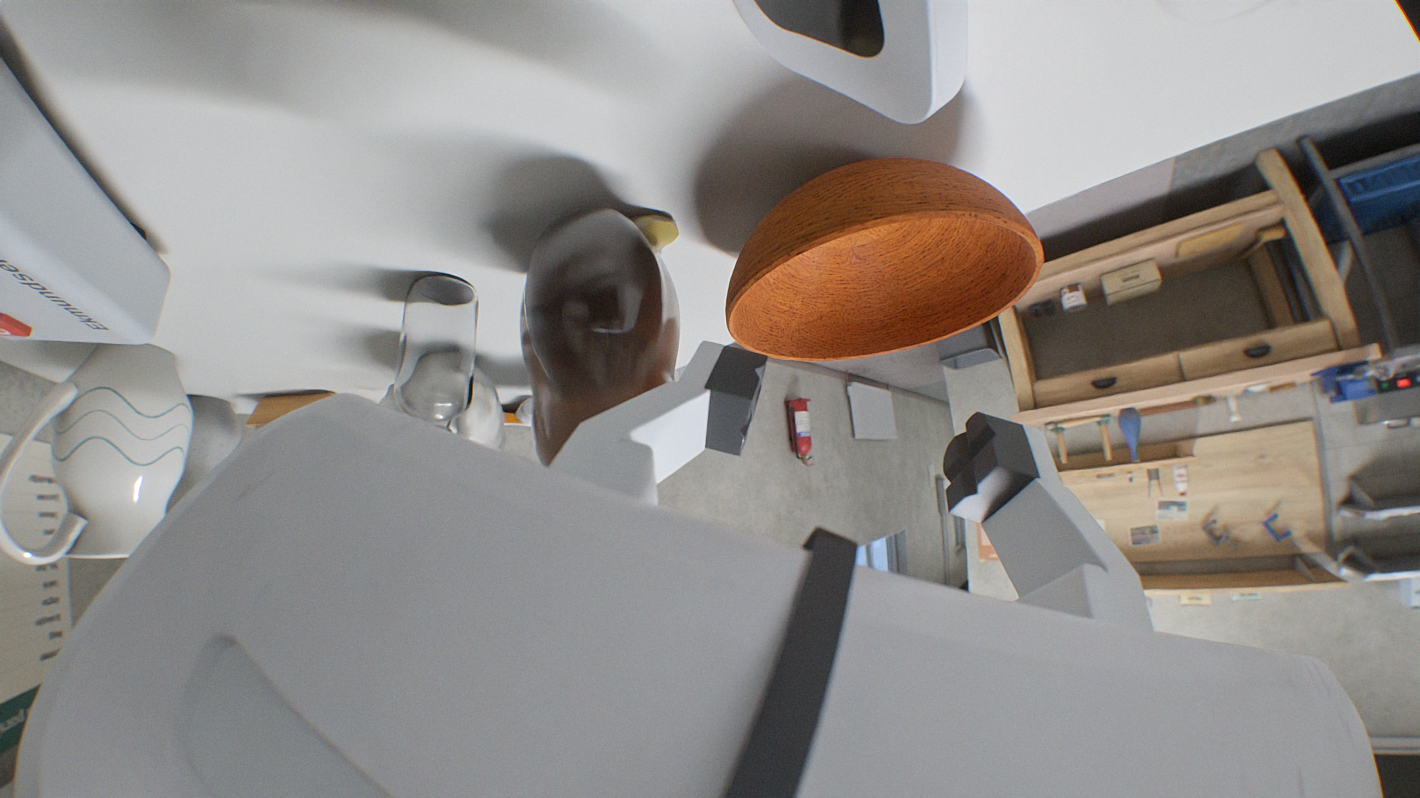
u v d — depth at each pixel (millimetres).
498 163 111
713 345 78
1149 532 1265
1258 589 744
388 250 144
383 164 98
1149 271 1052
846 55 55
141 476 141
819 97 94
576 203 137
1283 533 765
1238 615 877
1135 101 69
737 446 78
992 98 85
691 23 71
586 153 113
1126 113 75
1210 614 983
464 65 73
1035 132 94
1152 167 822
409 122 86
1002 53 69
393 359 271
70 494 101
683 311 243
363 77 67
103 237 54
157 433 153
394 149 94
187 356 187
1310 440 695
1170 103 64
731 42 77
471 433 238
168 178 66
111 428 122
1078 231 1281
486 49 71
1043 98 80
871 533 3513
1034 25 59
